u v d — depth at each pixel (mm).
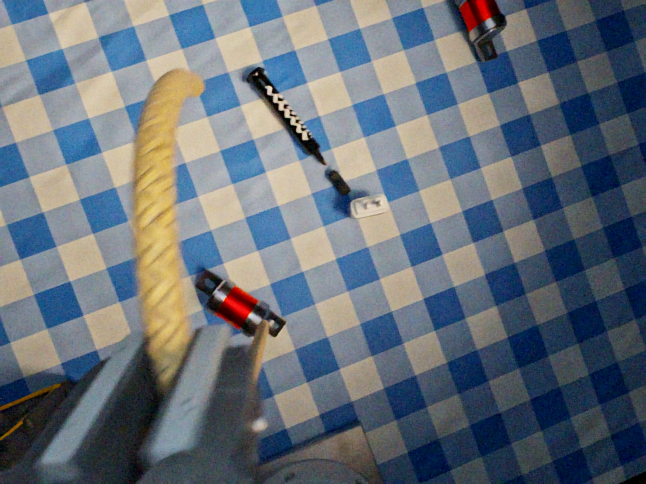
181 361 84
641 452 498
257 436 86
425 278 476
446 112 479
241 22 459
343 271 467
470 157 481
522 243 486
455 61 480
